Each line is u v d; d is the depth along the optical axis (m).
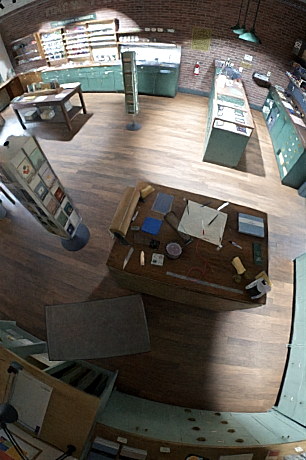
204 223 1.522
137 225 1.536
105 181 2.966
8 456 0.471
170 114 3.898
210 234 1.474
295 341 1.588
